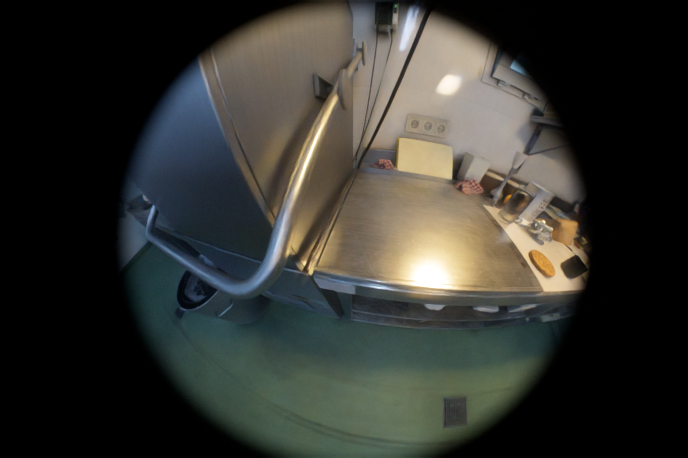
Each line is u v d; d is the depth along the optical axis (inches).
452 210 14.36
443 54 10.32
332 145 11.68
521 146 15.48
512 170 13.70
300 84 4.96
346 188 19.85
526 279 7.22
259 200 4.72
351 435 15.07
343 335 32.54
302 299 17.79
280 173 5.66
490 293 6.82
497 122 14.77
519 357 20.24
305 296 15.19
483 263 8.85
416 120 19.54
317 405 19.84
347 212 13.76
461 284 7.78
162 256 47.54
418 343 29.98
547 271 6.91
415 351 28.57
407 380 23.62
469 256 9.45
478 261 9.03
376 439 14.21
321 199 11.39
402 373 24.98
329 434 15.09
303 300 18.33
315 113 7.30
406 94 16.67
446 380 22.04
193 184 4.39
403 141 21.96
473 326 26.53
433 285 7.40
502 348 23.90
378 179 20.34
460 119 17.06
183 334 24.98
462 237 11.06
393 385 23.11
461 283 7.84
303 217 8.68
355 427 16.43
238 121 2.90
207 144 2.86
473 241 10.66
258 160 4.22
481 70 9.97
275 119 4.37
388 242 10.74
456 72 11.73
